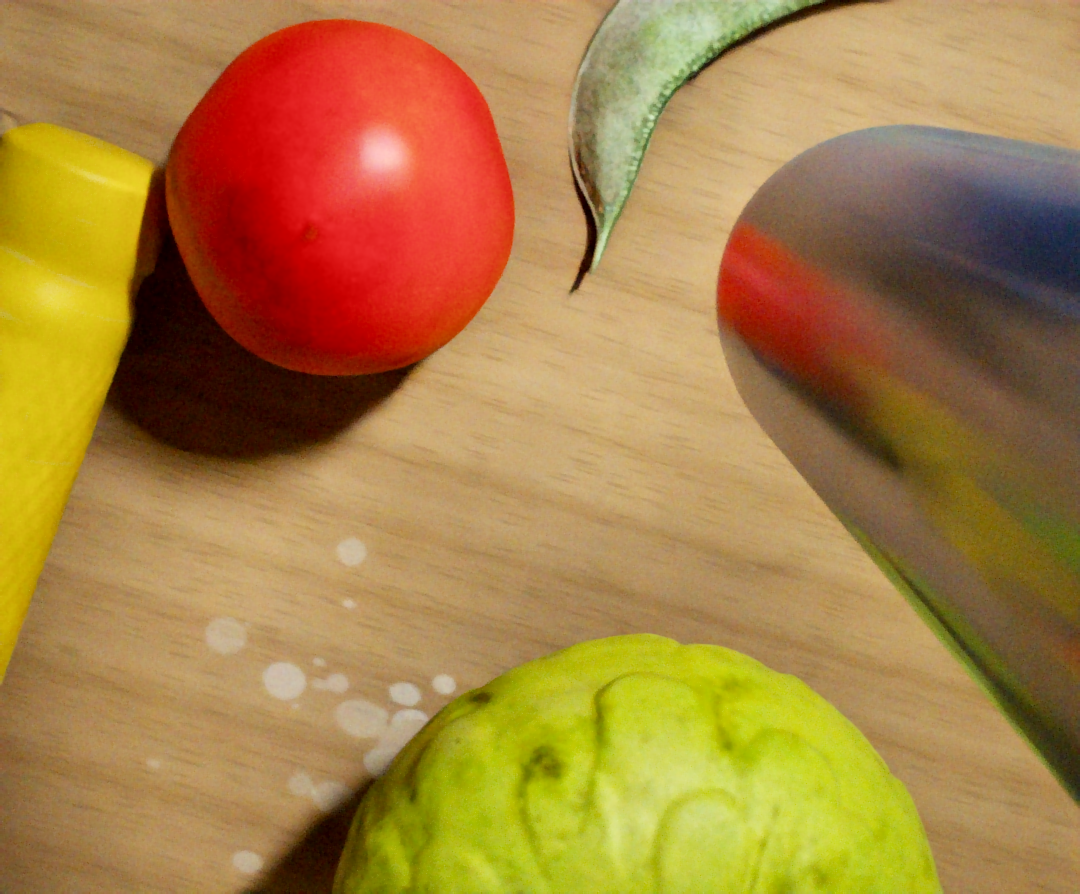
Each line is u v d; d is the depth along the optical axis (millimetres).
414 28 374
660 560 392
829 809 328
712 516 390
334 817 405
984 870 402
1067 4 368
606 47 370
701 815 321
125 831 408
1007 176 103
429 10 373
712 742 328
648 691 333
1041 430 73
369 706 400
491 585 394
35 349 357
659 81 365
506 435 388
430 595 395
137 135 380
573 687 340
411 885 329
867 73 372
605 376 385
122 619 399
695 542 391
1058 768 72
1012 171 104
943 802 400
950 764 398
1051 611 68
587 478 389
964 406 82
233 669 400
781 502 389
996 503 75
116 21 376
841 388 104
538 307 383
